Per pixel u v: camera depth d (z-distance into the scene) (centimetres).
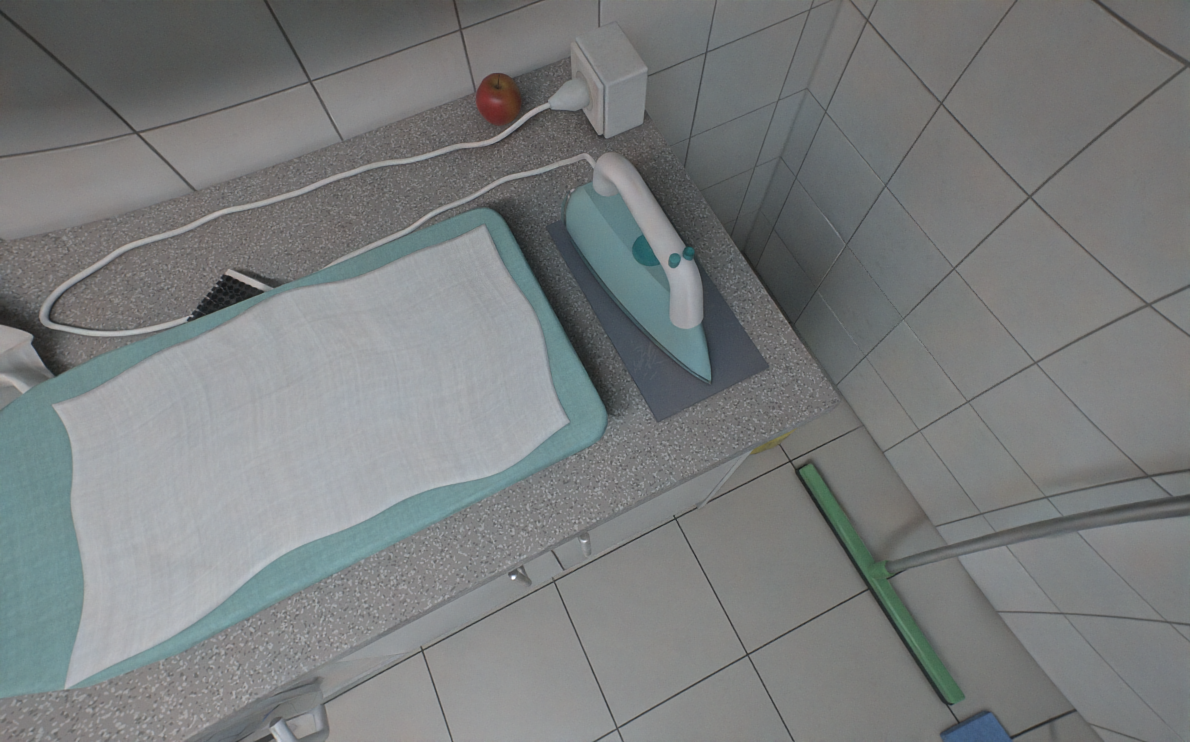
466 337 69.6
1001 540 111.8
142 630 59.3
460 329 70.0
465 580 67.7
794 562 155.0
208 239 83.8
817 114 132.2
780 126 139.5
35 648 59.4
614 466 71.9
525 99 92.0
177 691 64.7
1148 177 84.6
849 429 167.1
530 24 88.7
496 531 69.5
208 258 82.8
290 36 76.0
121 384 68.1
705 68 112.5
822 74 126.1
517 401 66.7
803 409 74.2
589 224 76.0
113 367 68.9
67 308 80.3
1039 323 105.0
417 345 69.2
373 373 68.2
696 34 104.7
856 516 158.9
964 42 97.1
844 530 152.2
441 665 147.8
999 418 121.9
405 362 68.5
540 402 66.6
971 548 118.5
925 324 128.9
